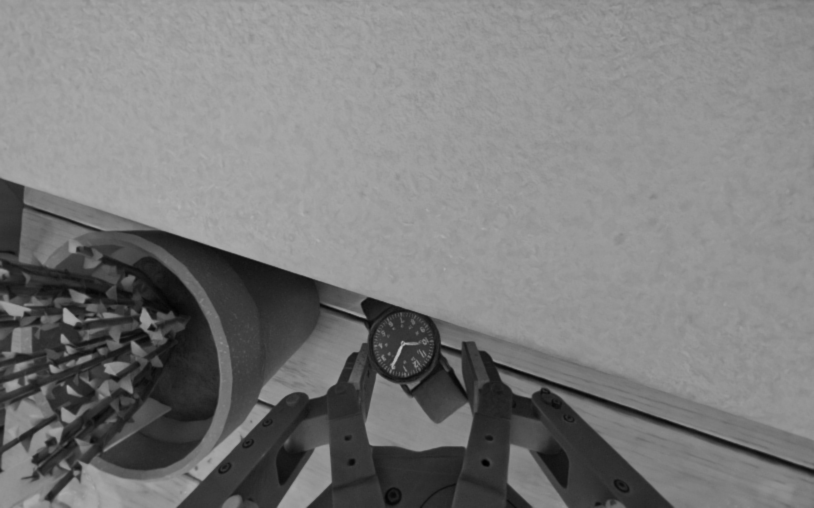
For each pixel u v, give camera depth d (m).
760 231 0.068
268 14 0.085
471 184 0.079
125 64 0.096
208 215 0.095
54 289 0.103
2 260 0.098
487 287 0.080
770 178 0.066
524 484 0.213
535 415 0.110
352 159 0.084
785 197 0.066
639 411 0.202
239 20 0.087
